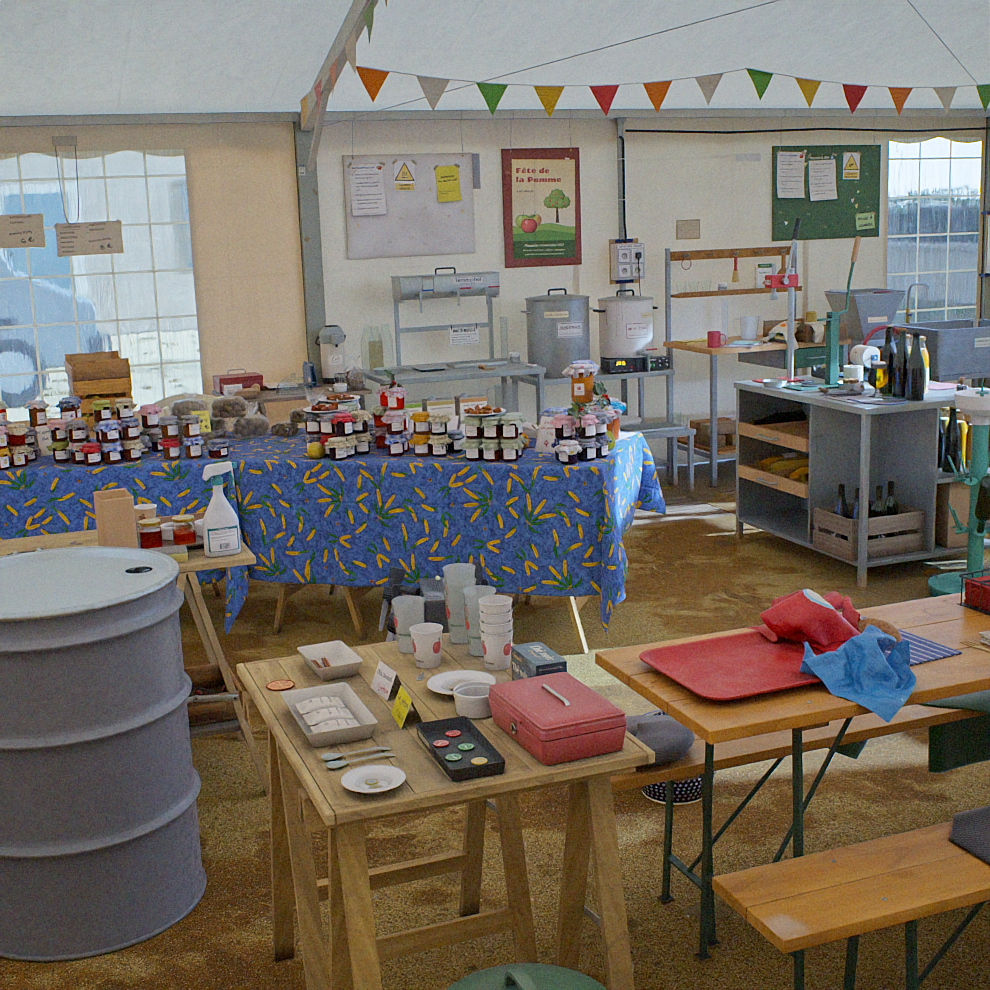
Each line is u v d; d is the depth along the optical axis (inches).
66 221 286.04
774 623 111.40
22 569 135.89
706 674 106.22
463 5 257.44
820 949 121.42
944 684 102.32
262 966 121.99
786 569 248.09
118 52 254.54
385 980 119.11
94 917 123.87
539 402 302.27
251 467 210.93
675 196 336.43
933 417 233.24
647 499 226.87
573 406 197.09
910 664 106.70
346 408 211.80
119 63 259.33
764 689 100.37
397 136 308.42
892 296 339.18
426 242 314.81
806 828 145.21
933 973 116.79
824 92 332.95
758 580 241.55
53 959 123.47
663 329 342.12
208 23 248.66
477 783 88.81
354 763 92.81
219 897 134.84
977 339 342.73
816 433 243.43
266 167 299.28
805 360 324.27
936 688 101.75
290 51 267.06
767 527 260.88
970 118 363.38
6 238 282.29
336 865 93.98
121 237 290.61
